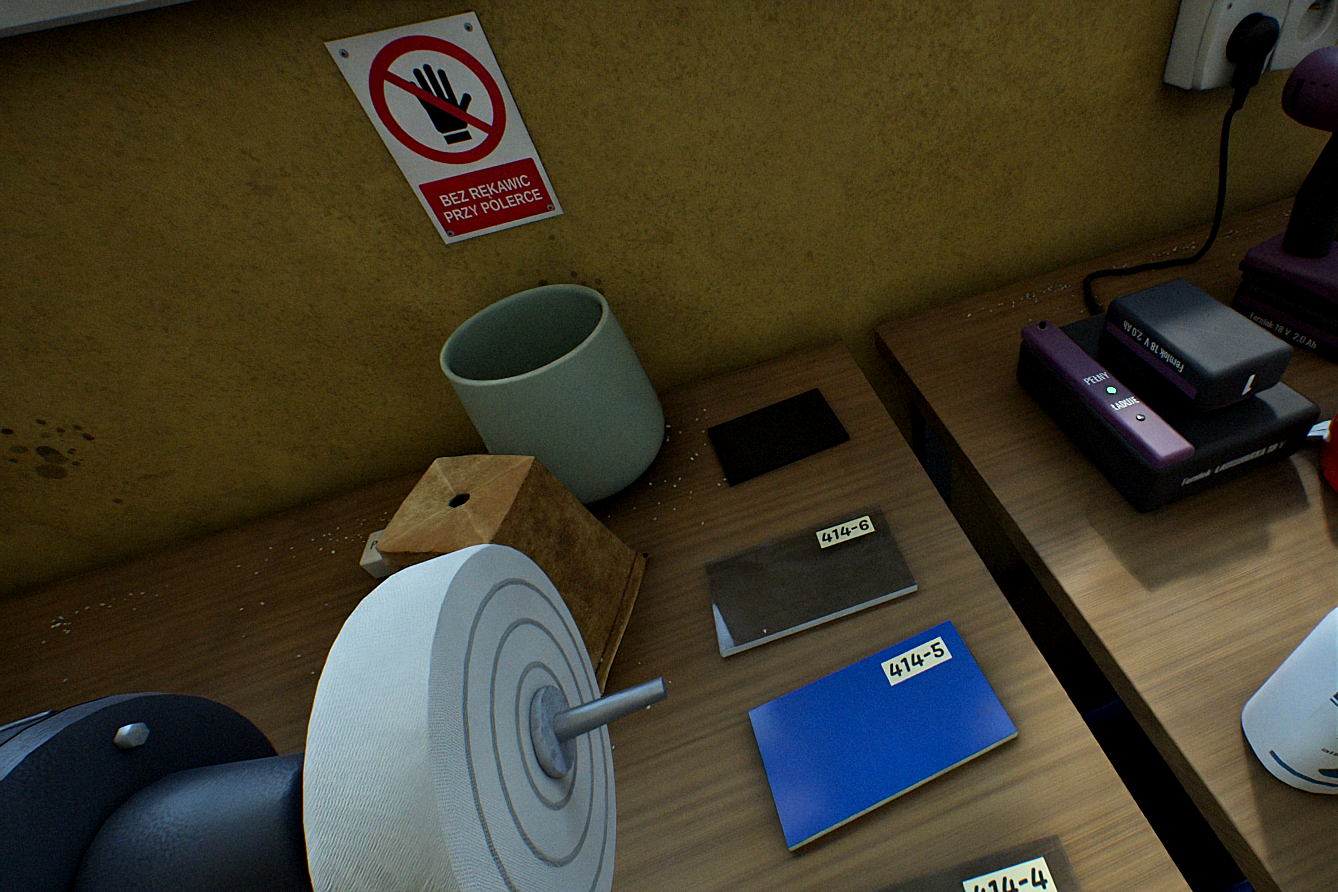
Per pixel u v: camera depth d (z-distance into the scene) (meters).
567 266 0.560
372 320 0.535
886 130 0.575
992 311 0.686
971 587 0.446
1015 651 0.408
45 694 0.485
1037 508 0.488
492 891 0.163
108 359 0.489
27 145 0.397
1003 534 1.134
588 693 0.278
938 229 0.663
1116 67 0.609
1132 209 0.734
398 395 0.586
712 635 0.446
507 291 0.557
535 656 0.236
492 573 0.223
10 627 0.540
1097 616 0.418
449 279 0.534
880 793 0.352
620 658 0.442
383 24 0.415
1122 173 0.695
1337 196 0.525
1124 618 0.415
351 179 0.465
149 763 0.213
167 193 0.435
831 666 0.418
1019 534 0.481
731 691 0.414
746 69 0.504
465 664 0.185
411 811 0.153
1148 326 0.467
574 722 0.223
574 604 0.404
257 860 0.191
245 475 0.588
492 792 0.178
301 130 0.437
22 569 0.576
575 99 0.479
